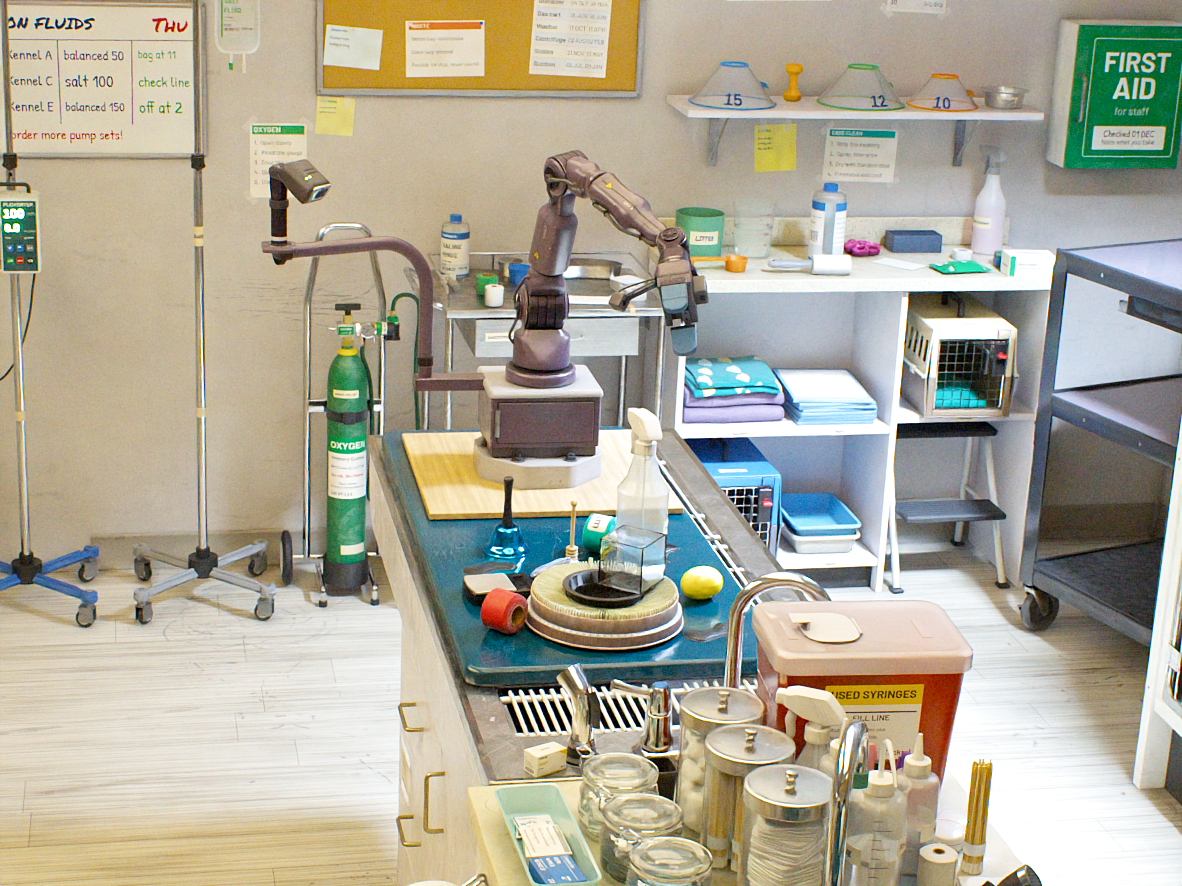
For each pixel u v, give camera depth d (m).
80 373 5.887
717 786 2.657
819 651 2.799
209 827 4.673
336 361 5.749
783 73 6.007
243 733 5.113
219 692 5.323
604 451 4.175
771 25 5.958
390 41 5.757
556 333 3.956
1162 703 4.921
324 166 5.840
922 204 6.209
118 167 5.734
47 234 5.753
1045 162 6.242
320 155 5.828
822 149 6.098
